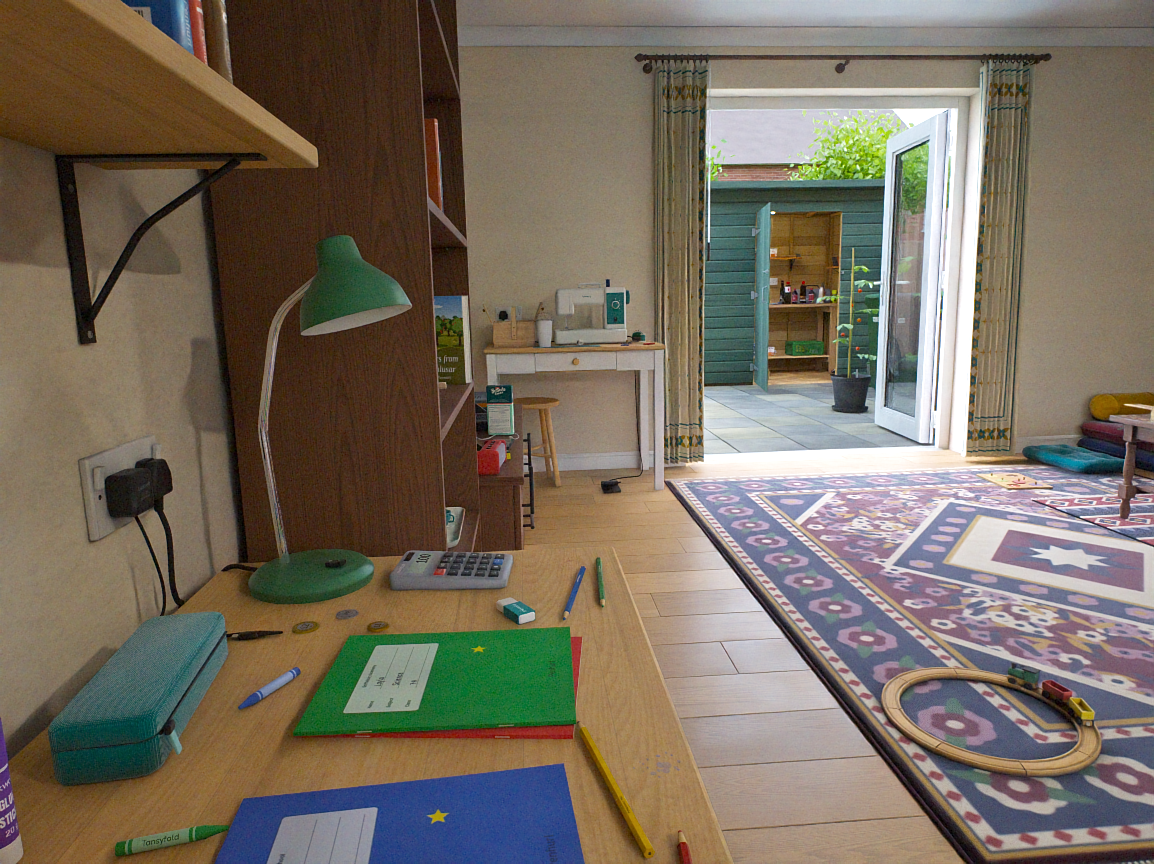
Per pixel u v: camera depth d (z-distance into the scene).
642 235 4.219
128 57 0.462
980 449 4.406
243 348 1.106
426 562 0.985
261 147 0.730
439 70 1.607
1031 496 3.583
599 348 3.742
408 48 1.054
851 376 6.503
